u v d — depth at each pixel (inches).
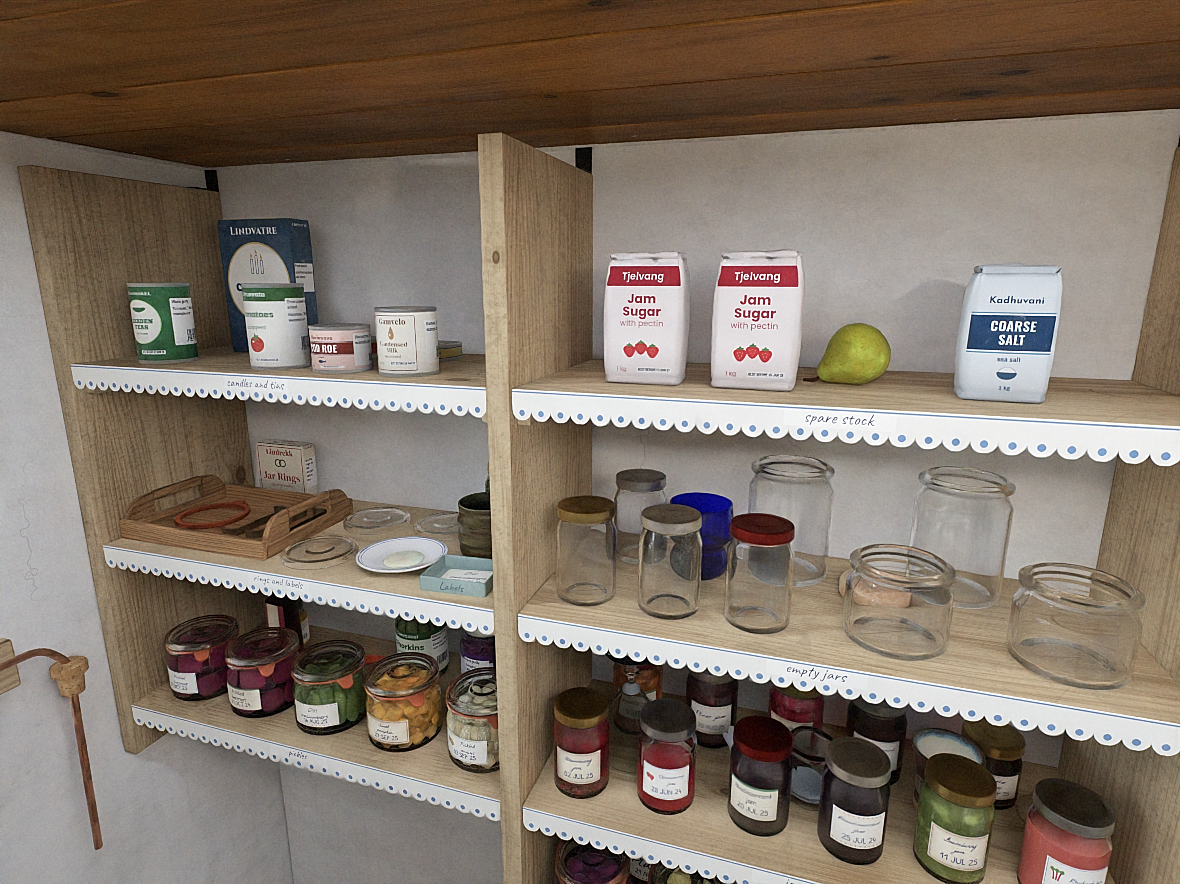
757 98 27.56
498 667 32.12
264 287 33.48
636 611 31.51
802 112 30.03
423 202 40.98
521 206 28.55
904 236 33.29
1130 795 28.84
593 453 41.15
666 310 28.68
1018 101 27.94
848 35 20.31
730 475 38.73
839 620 30.71
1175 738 23.77
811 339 35.73
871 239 33.78
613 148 36.73
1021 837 31.88
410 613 33.22
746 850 31.14
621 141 36.29
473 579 34.23
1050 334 24.61
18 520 36.00
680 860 31.48
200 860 49.27
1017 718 25.30
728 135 34.71
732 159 34.99
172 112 29.96
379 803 53.55
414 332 31.72
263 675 39.22
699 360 37.87
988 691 25.48
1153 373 29.62
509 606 31.15
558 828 33.32
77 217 36.60
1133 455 22.28
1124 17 18.87
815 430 25.27
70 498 38.49
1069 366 32.37
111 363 36.97
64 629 38.74
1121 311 31.25
